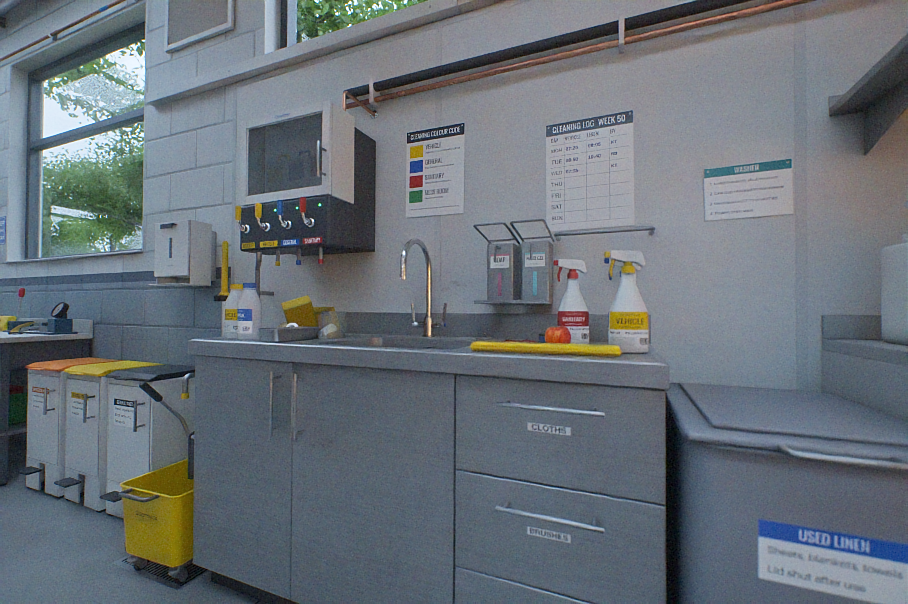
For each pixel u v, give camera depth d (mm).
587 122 1425
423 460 1063
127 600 1372
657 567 846
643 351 1005
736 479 698
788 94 1206
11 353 2285
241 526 1319
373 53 1789
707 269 1281
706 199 1281
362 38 1785
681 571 856
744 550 692
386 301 1745
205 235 2089
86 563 1570
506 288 1440
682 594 842
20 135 3162
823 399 947
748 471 692
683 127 1313
